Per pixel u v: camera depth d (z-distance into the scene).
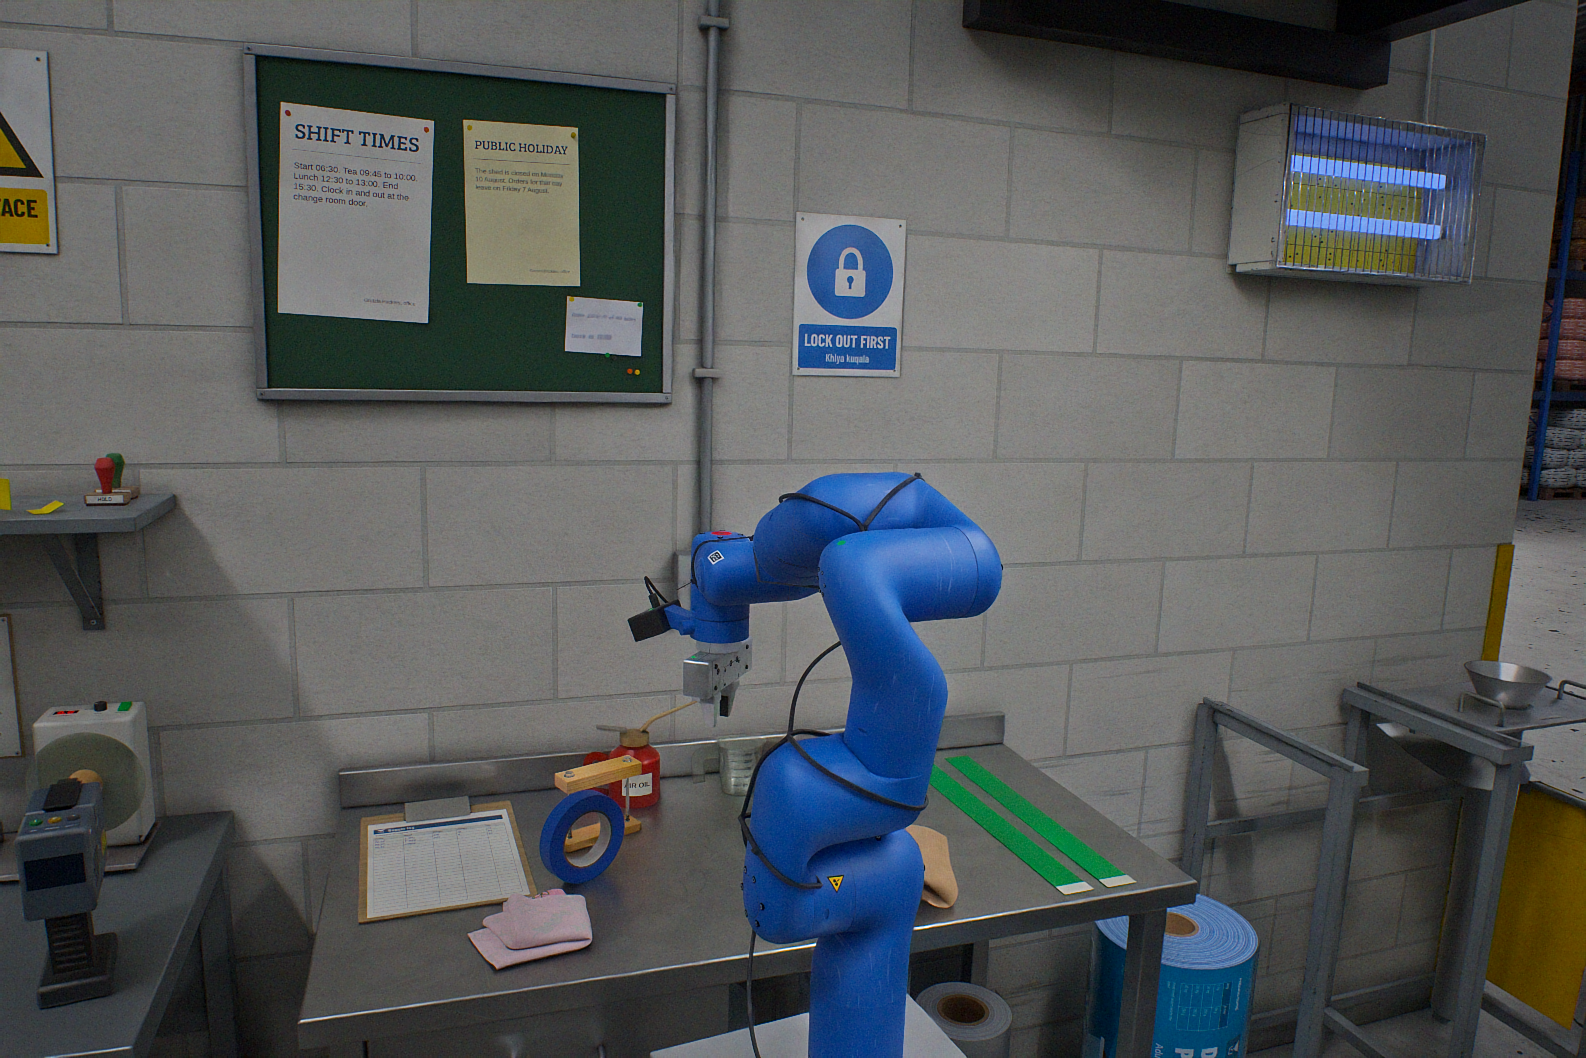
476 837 1.560
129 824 1.457
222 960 1.599
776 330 1.780
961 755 1.954
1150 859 1.561
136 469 1.507
